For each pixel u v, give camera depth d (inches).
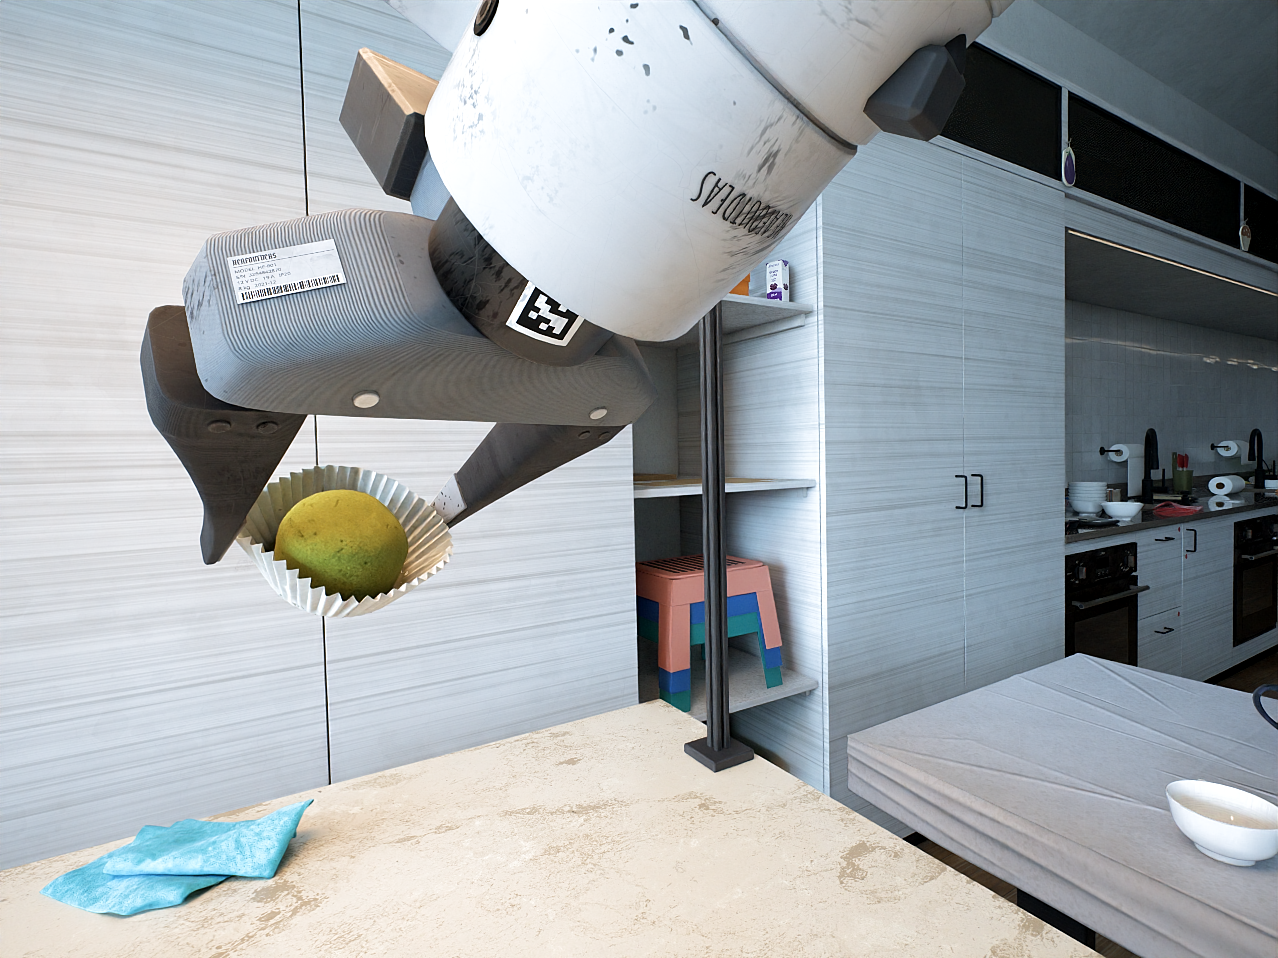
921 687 73.73
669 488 56.76
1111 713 43.98
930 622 74.38
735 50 3.66
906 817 37.79
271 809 26.07
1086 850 29.64
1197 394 176.39
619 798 26.29
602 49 3.79
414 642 44.59
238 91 38.73
